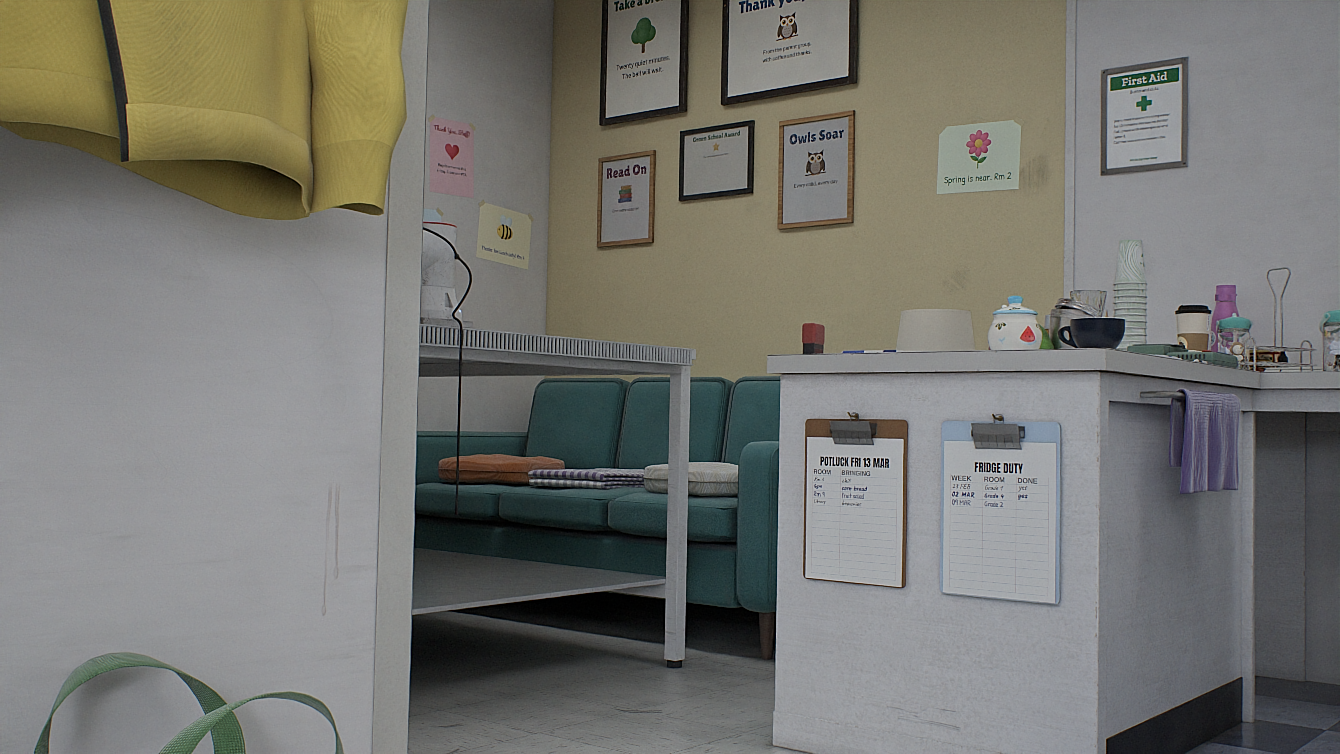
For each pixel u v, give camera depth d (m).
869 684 2.533
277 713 1.148
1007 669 2.358
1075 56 3.972
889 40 4.384
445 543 4.418
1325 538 3.486
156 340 1.064
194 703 1.087
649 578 3.514
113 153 1.033
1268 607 3.543
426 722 2.804
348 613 1.208
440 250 2.889
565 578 3.475
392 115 1.073
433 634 3.952
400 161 1.256
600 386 4.799
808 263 4.547
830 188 4.494
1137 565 2.476
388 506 1.241
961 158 4.199
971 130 4.181
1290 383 2.929
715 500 3.758
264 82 1.019
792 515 2.660
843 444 2.582
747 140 4.723
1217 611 2.850
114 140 1.033
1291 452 3.524
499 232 5.134
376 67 1.067
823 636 2.602
